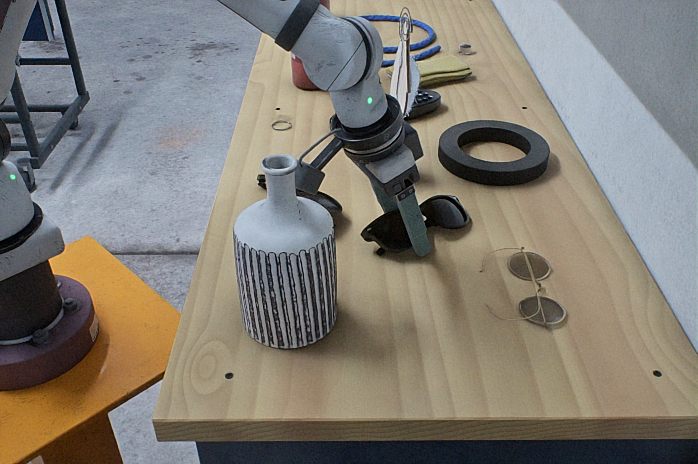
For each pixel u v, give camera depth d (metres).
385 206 0.771
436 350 0.645
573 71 0.999
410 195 0.686
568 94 1.022
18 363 0.799
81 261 1.027
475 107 1.078
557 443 0.615
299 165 0.638
